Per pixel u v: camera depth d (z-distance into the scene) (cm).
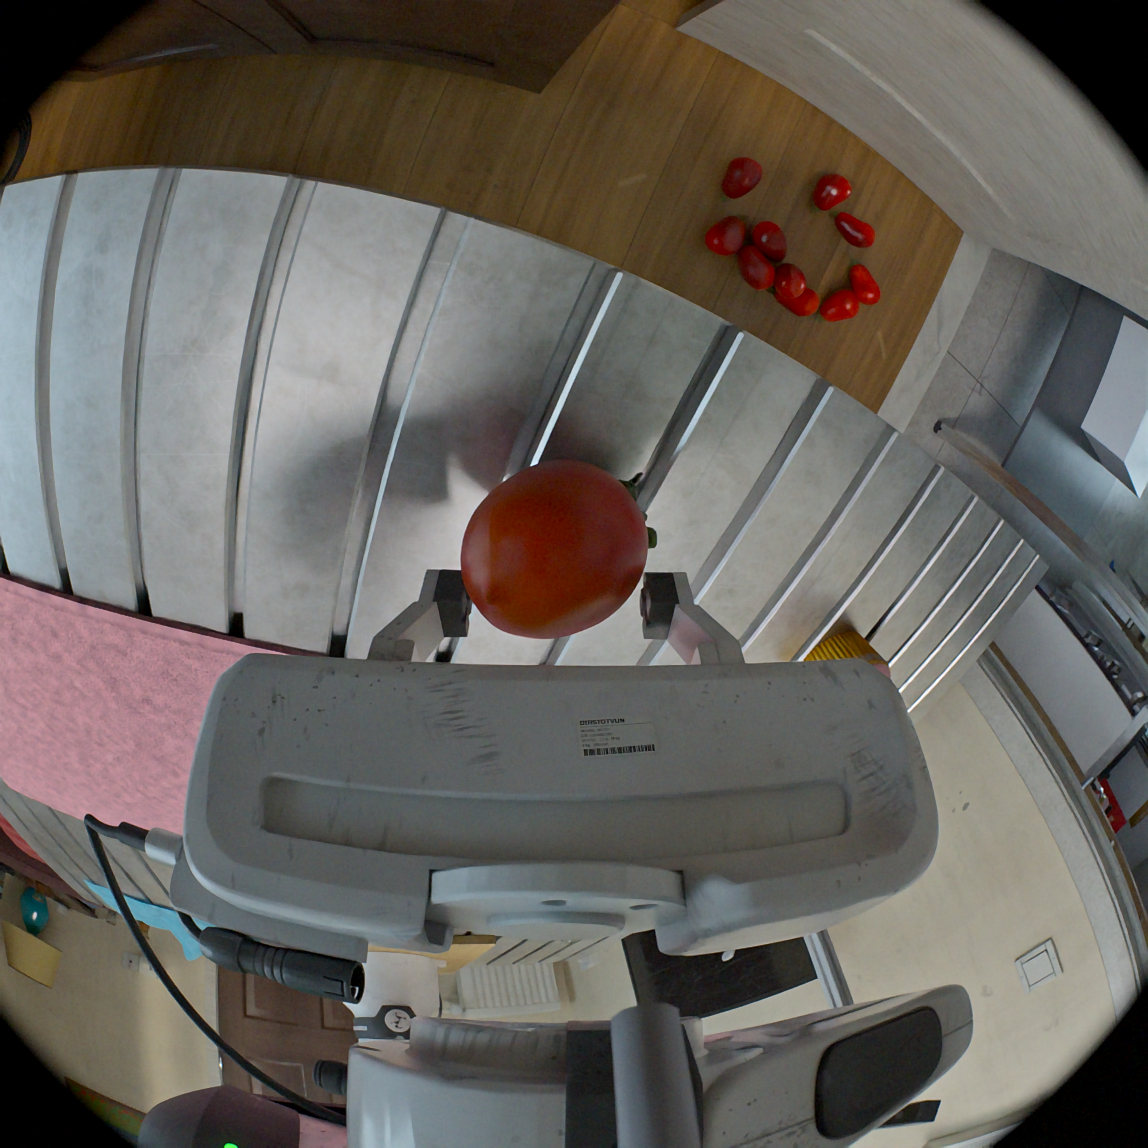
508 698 13.1
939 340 94.1
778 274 76.6
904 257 80.6
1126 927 27.8
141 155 44.4
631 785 11.4
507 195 68.2
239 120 47.9
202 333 13.8
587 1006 169.4
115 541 17.7
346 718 12.4
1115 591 60.0
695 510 22.6
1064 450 92.6
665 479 21.3
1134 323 62.4
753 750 12.0
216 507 18.1
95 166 40.9
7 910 83.5
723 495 22.3
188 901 9.3
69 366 12.5
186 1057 95.7
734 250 73.9
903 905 74.3
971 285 84.7
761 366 18.7
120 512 16.9
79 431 14.2
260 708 12.4
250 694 12.6
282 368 15.5
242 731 11.8
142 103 36.9
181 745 26.3
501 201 68.7
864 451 22.0
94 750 25.6
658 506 22.1
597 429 19.4
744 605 27.1
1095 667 90.6
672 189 70.6
